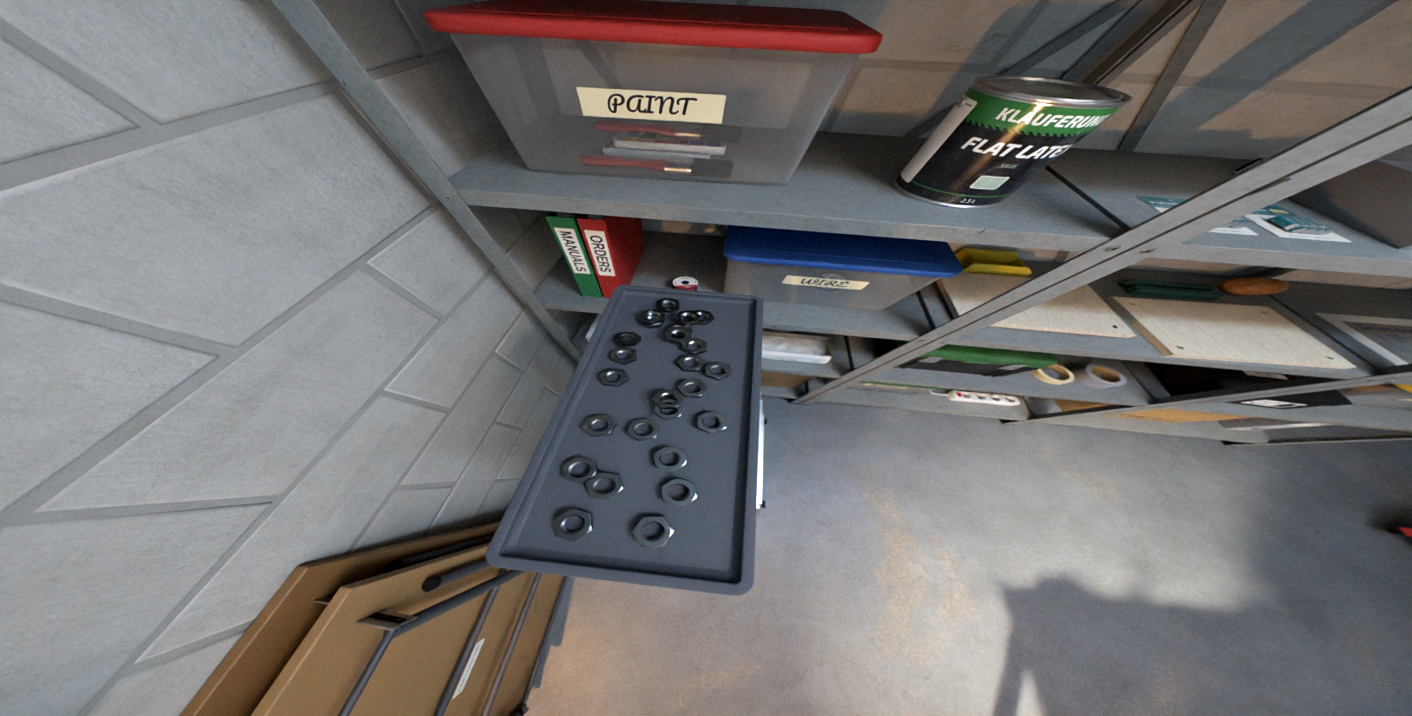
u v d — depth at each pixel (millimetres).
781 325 760
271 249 349
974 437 1431
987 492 1282
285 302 370
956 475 1322
